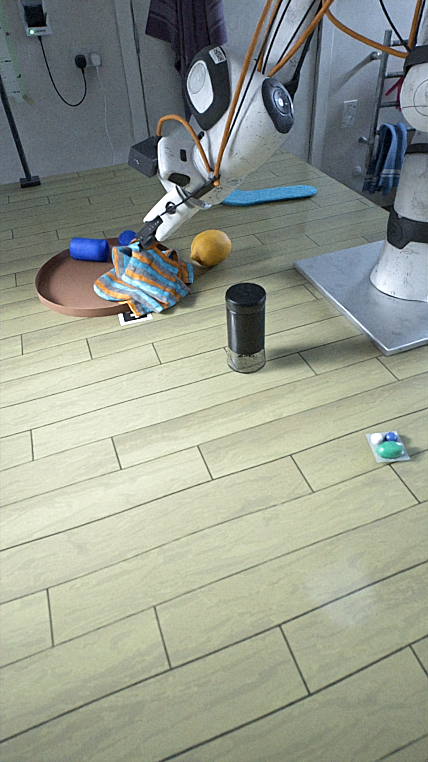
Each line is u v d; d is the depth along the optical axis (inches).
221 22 69.33
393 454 23.61
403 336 30.56
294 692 16.82
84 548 21.43
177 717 16.47
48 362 31.62
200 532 21.68
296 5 25.86
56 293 38.10
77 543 21.63
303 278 37.68
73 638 18.60
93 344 32.82
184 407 27.73
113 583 20.14
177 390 28.85
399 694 16.59
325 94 87.50
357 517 21.78
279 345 31.52
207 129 26.60
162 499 23.12
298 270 38.35
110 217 48.88
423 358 29.70
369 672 17.14
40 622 19.12
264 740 15.85
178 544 21.30
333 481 23.31
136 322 34.49
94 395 28.95
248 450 25.06
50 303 35.91
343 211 46.61
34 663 18.01
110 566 20.72
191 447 25.45
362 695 16.63
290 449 24.95
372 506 22.15
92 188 55.44
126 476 24.27
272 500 22.71
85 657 18.06
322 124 90.90
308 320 33.43
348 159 98.03
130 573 20.43
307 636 18.15
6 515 22.96
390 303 33.41
